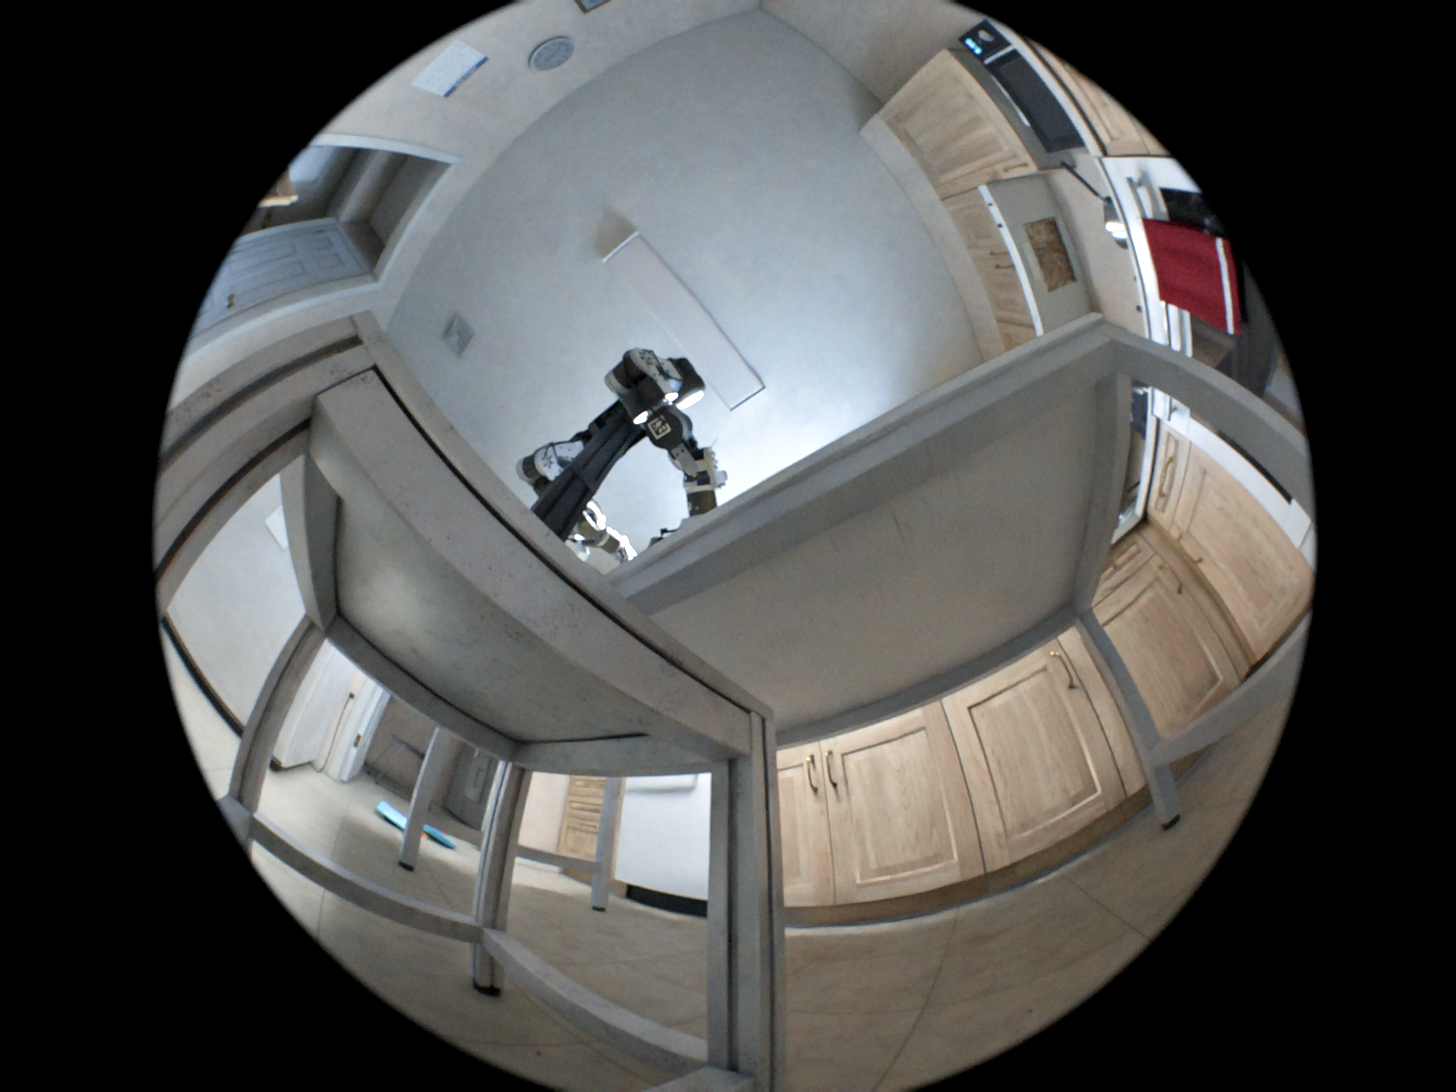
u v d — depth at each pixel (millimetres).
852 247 1347
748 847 159
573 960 222
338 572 161
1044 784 476
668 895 868
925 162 707
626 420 694
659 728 177
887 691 751
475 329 1523
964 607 548
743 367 1778
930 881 480
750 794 190
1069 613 564
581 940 331
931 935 279
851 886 593
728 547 388
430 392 1738
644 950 355
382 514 81
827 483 349
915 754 817
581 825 1293
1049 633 579
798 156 984
